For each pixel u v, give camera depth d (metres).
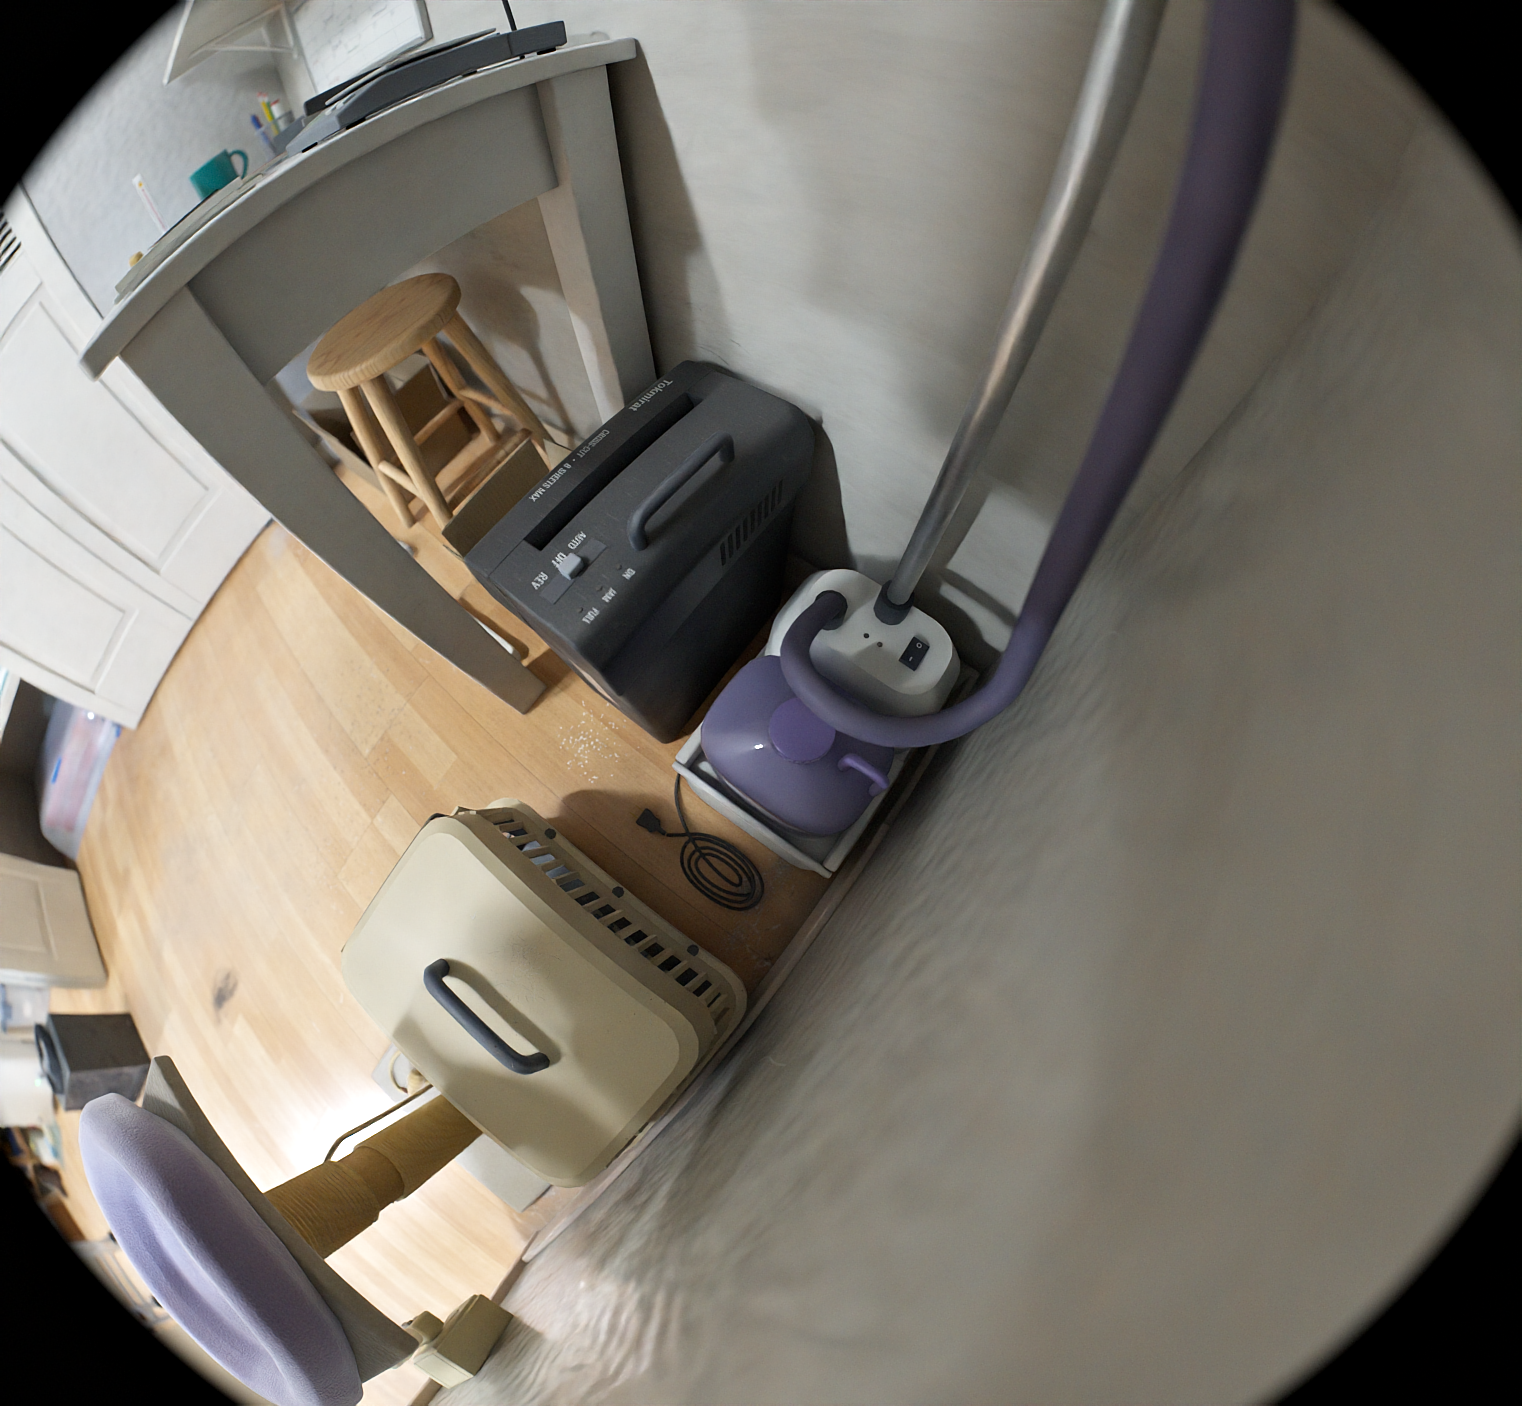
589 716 0.773
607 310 0.439
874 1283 0.089
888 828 0.637
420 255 0.260
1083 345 0.277
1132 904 0.137
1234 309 0.178
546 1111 0.348
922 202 0.256
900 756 0.656
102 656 0.579
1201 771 0.140
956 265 0.286
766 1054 0.406
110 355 0.090
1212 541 0.207
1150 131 0.123
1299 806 0.087
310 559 0.890
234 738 0.745
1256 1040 0.060
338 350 0.484
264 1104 0.485
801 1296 0.102
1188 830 0.131
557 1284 0.259
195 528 0.729
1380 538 0.080
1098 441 0.160
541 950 0.403
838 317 0.388
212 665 0.801
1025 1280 0.056
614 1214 0.347
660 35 0.193
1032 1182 0.085
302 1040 0.555
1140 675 0.228
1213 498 0.223
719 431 0.420
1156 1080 0.079
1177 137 0.116
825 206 0.297
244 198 0.106
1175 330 0.104
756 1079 0.372
